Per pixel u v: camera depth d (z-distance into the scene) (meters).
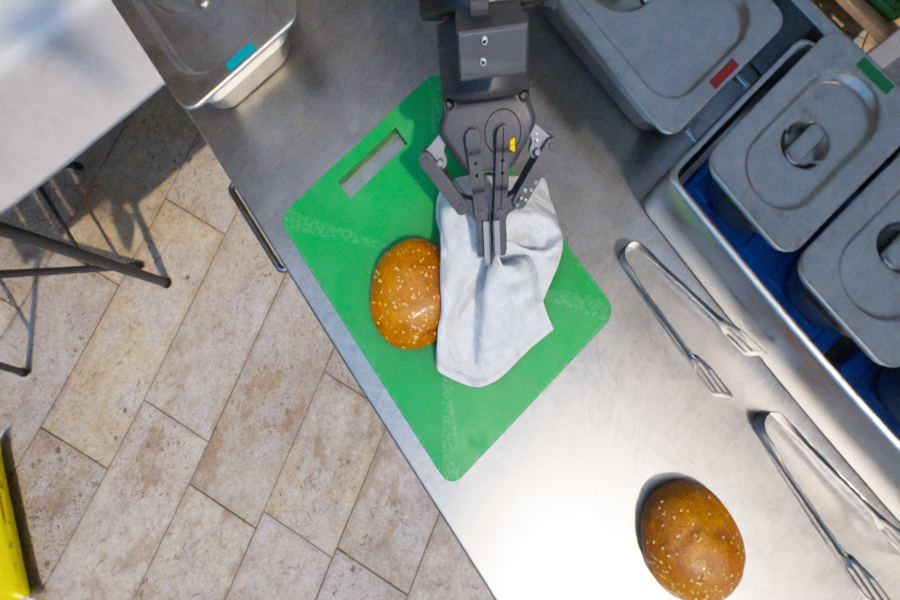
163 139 1.482
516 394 0.436
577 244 0.470
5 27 0.703
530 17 0.512
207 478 1.313
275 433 1.328
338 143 0.494
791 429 0.427
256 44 0.440
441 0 0.277
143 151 1.477
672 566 0.390
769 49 0.471
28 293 1.414
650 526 0.407
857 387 0.414
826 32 0.424
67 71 0.752
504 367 0.430
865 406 0.374
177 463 1.321
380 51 0.510
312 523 1.287
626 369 0.449
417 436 0.432
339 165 0.477
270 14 0.445
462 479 0.437
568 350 0.442
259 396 1.346
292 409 1.338
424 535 1.275
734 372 0.446
